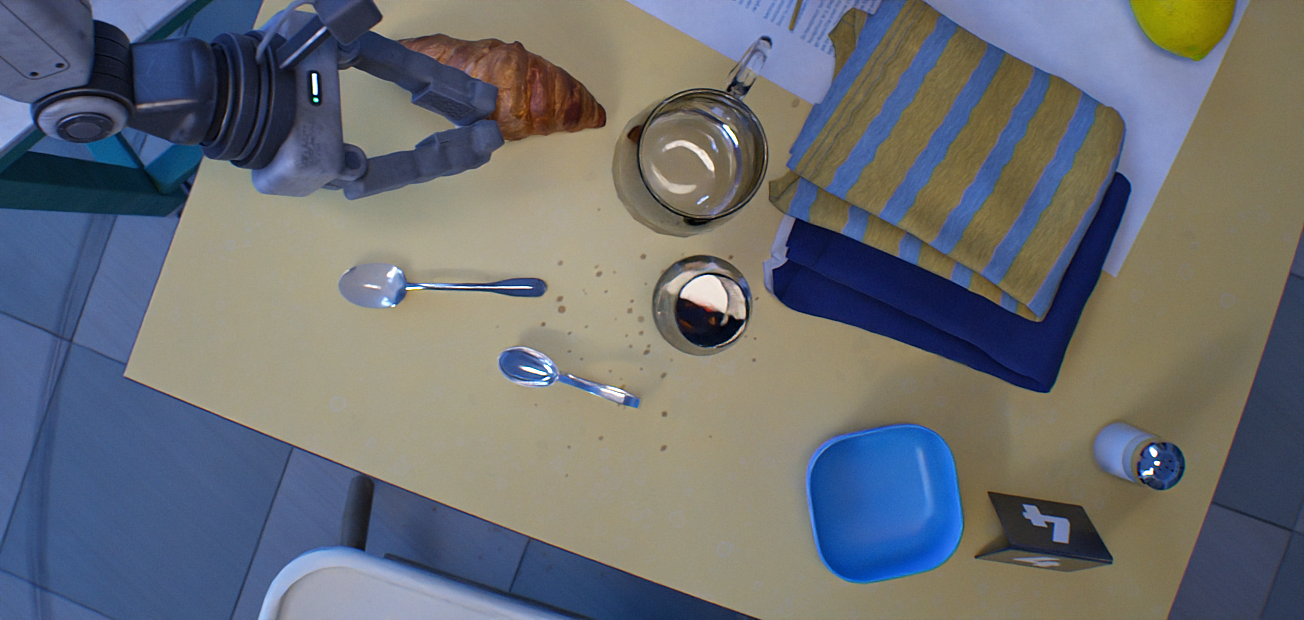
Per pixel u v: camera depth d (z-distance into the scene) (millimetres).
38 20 572
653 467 944
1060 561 889
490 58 912
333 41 718
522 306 951
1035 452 943
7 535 1677
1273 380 1683
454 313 951
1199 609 1666
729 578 939
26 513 1679
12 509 1679
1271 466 1676
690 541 941
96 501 1680
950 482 908
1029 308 922
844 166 932
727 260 952
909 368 947
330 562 927
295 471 1682
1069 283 926
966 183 923
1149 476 859
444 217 954
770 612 938
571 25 962
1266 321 948
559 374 935
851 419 945
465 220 954
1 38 576
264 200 956
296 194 721
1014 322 923
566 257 953
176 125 673
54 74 610
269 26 711
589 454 945
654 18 962
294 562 930
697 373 948
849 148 936
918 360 947
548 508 942
